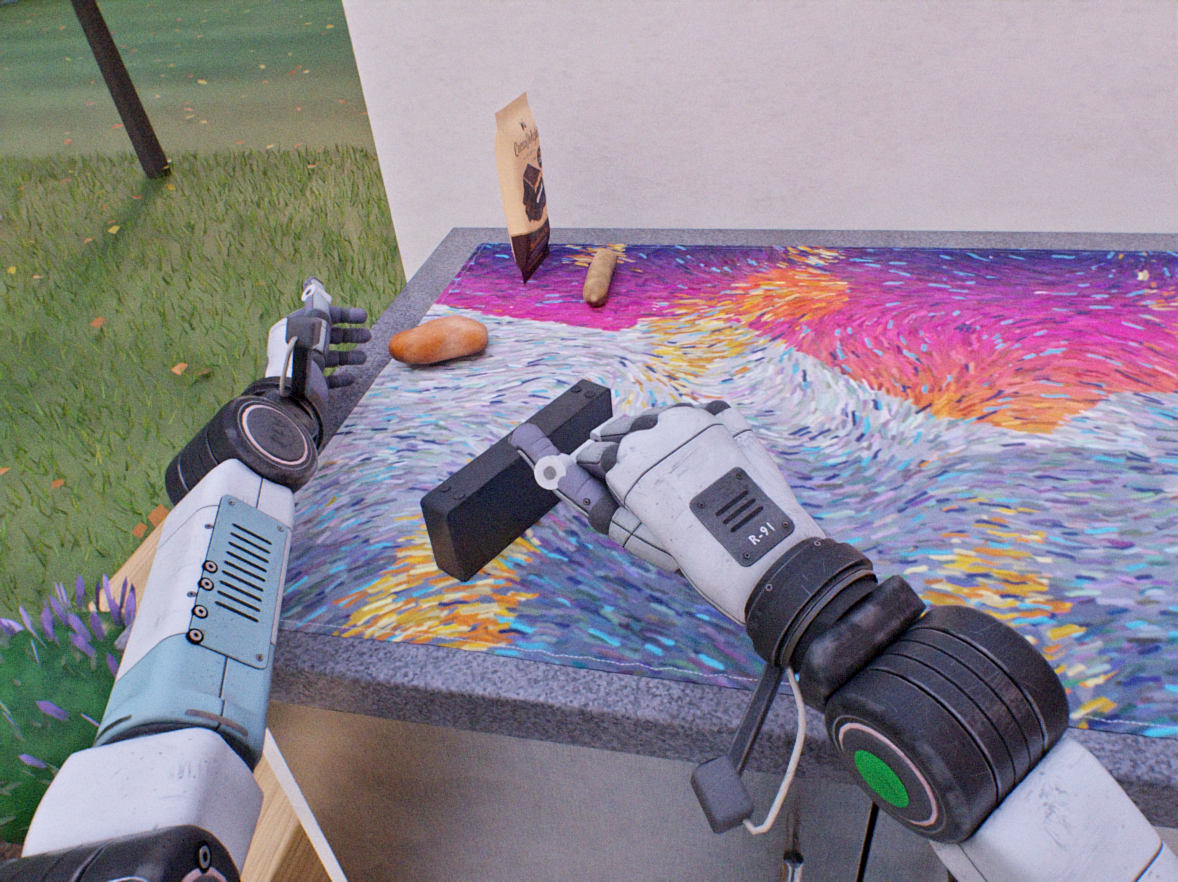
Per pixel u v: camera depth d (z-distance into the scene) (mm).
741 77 885
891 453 634
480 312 869
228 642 422
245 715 400
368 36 943
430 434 705
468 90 955
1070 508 572
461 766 593
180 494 532
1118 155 852
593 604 541
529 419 600
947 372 711
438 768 602
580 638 520
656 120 930
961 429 649
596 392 620
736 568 386
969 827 316
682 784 548
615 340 800
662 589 546
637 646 511
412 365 796
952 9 808
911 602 370
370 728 589
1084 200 884
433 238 1077
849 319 794
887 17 824
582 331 819
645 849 607
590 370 762
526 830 628
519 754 568
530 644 520
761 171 939
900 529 570
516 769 580
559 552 581
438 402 742
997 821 317
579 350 792
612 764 551
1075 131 847
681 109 918
